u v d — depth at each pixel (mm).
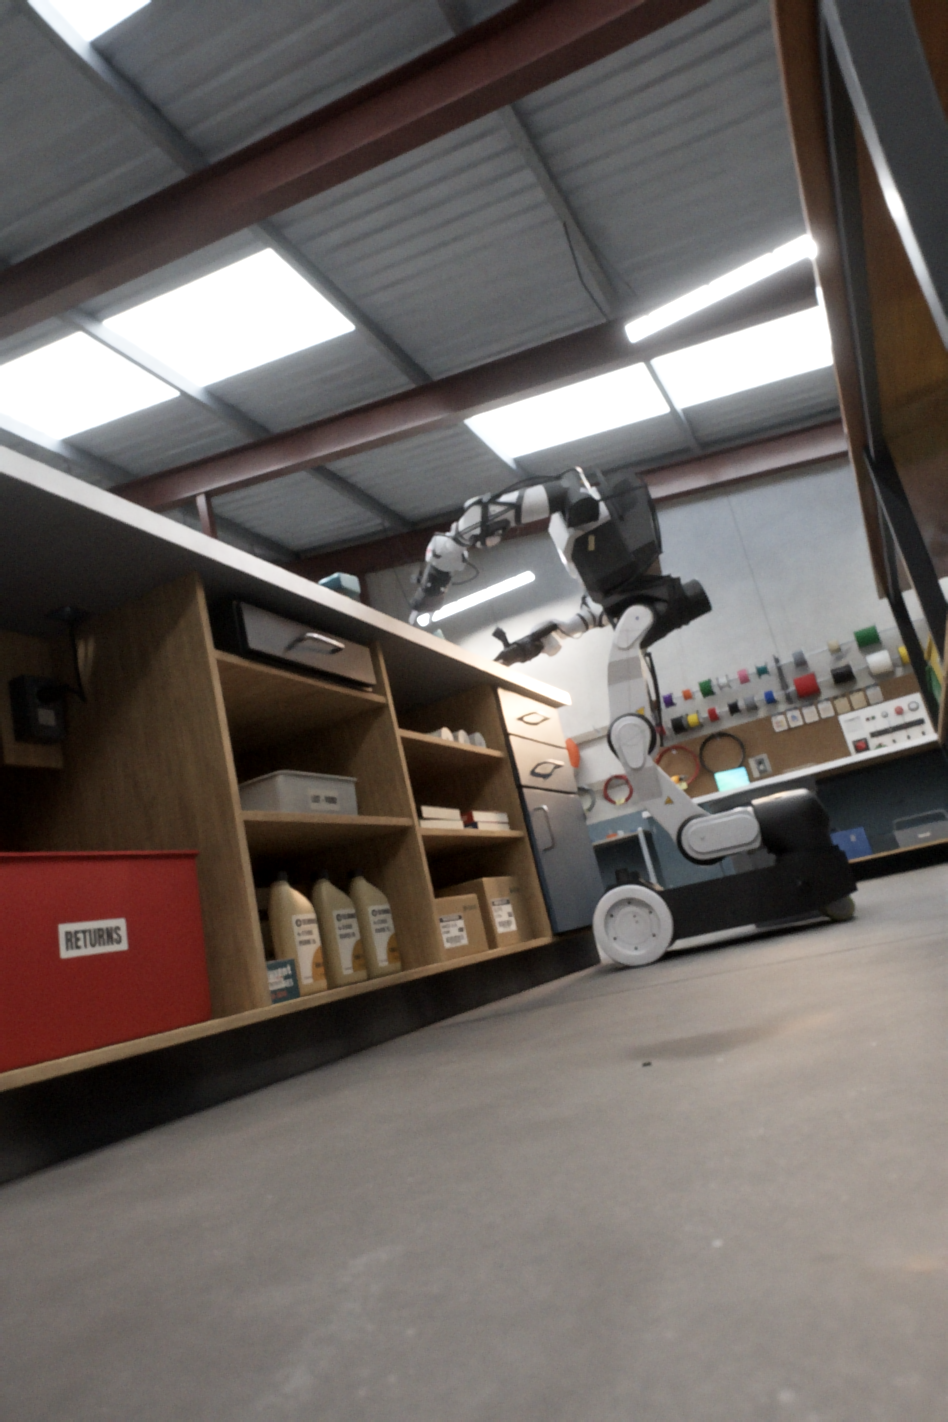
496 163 4915
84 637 1712
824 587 7739
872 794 7380
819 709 7586
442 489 8927
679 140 4872
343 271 5691
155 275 5634
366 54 4241
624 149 4881
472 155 4851
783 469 7921
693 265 5846
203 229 4649
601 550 2687
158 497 7948
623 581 2715
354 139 4296
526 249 5610
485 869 2635
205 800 1533
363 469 8370
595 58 3825
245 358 6570
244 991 1447
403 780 2057
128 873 1320
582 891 2805
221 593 1723
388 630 2094
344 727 2148
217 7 4006
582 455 8366
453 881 2678
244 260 5576
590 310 6236
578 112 4652
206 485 7707
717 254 5758
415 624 9553
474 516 2608
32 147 4680
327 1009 1654
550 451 8269
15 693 1633
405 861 2029
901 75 674
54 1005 1157
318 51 4238
